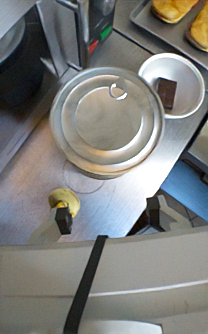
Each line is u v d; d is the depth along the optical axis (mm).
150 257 122
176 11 458
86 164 296
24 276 123
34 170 441
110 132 301
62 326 88
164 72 455
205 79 480
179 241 127
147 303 102
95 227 436
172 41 483
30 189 437
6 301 112
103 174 291
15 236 426
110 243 135
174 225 148
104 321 84
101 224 437
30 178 439
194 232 131
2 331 89
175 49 483
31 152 444
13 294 113
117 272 117
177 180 1125
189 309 95
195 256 117
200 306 95
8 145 377
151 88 306
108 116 303
